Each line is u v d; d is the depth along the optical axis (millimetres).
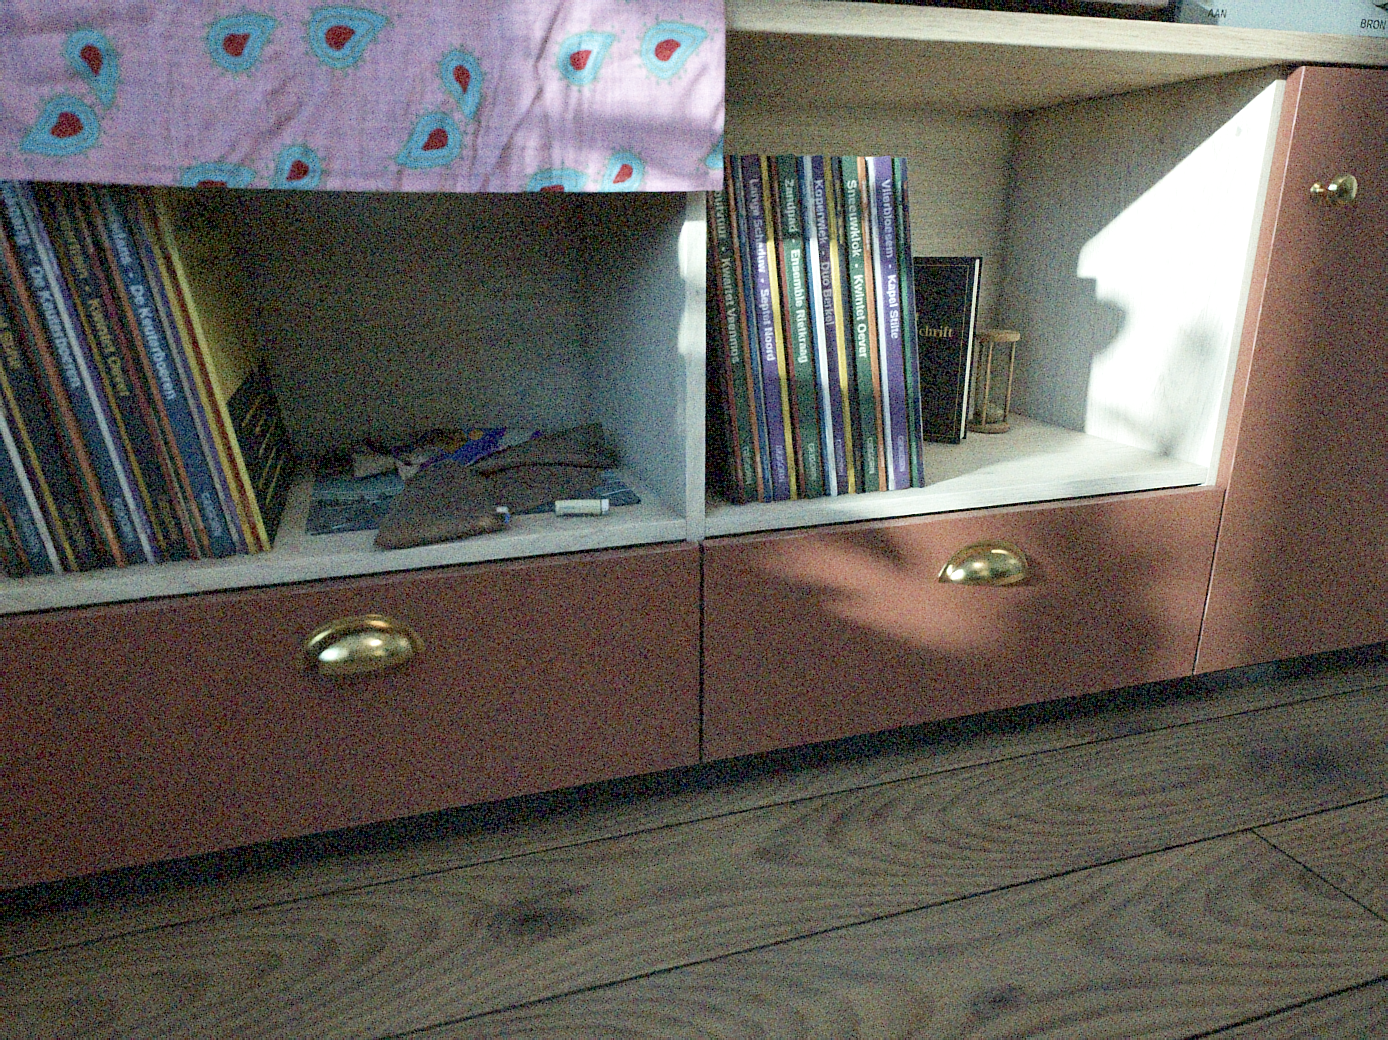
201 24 600
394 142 655
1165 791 979
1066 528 950
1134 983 732
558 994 728
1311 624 1100
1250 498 1013
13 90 584
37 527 713
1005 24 772
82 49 587
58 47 584
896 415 903
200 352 714
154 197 672
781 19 718
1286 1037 683
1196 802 959
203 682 737
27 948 781
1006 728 1098
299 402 1081
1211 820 930
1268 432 993
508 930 795
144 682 724
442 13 640
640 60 686
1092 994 722
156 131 610
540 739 841
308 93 630
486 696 813
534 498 886
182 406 715
